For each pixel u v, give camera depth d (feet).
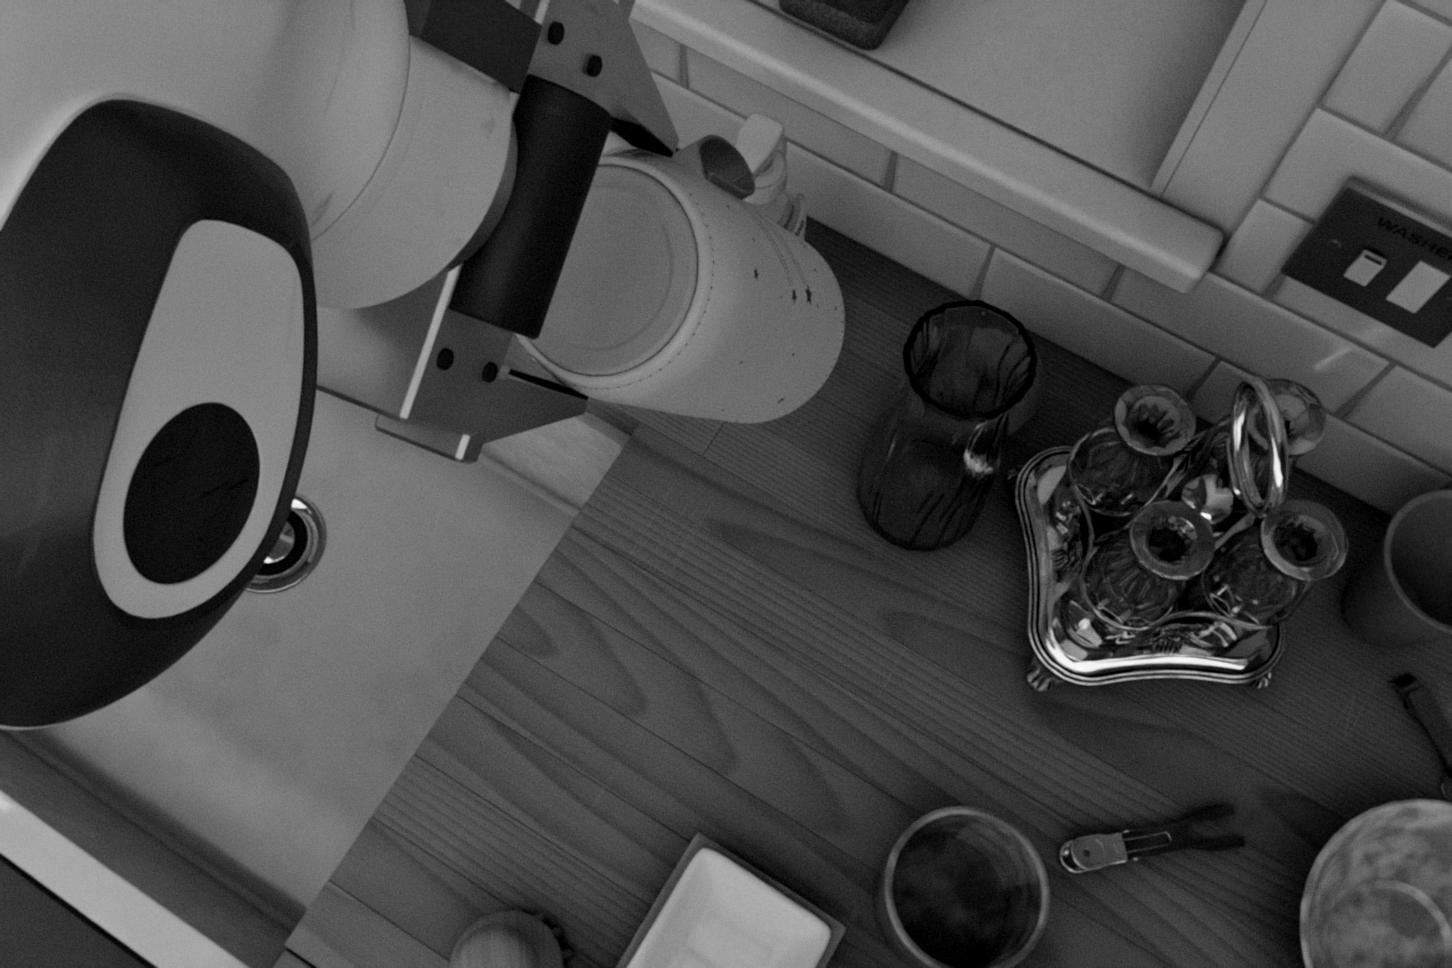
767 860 2.692
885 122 2.544
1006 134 2.525
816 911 2.543
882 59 2.583
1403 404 2.575
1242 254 2.465
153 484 0.762
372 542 3.825
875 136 2.590
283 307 0.831
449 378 1.263
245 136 0.843
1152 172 2.494
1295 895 2.665
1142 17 2.611
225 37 0.798
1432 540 2.721
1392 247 2.195
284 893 3.504
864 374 3.051
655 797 2.735
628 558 2.906
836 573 2.892
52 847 2.839
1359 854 2.600
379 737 3.638
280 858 3.533
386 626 3.742
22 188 0.704
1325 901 2.592
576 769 2.755
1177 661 2.695
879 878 2.518
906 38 2.599
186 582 0.808
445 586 3.780
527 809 2.729
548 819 2.722
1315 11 1.961
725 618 2.860
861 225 3.081
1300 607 2.862
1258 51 2.081
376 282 1.085
